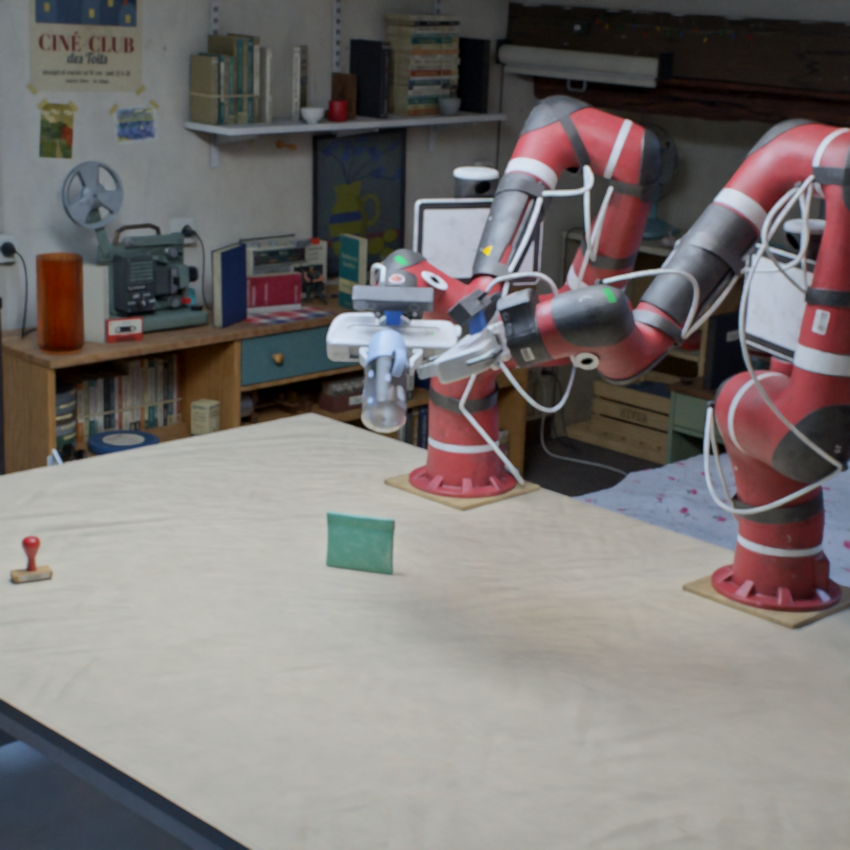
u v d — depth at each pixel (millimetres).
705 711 2423
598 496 4575
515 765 2239
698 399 5497
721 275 2576
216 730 2304
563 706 2417
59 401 4732
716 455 2797
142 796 2165
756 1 5133
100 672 2471
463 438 3278
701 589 2856
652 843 2063
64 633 2603
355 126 5274
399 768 2218
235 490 3300
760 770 2258
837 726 2398
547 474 6153
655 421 6357
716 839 2080
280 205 5425
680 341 2572
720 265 2570
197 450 3547
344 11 5441
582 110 2984
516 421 5928
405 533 3096
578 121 2972
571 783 2198
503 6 5938
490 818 2102
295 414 5307
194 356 5080
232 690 2426
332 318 5157
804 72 5177
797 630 2729
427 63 5539
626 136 2967
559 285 6474
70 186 4873
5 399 4679
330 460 3515
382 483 3378
